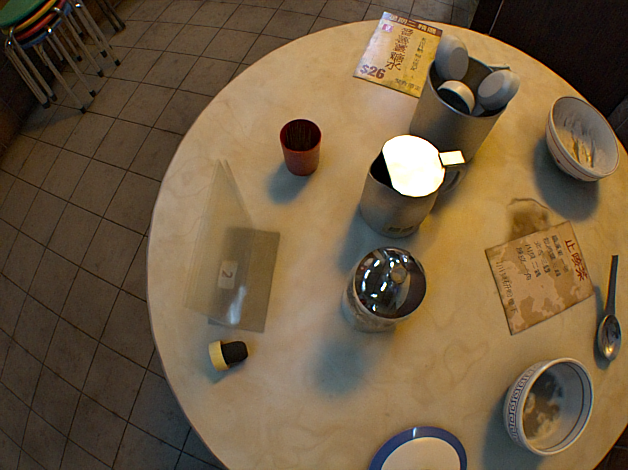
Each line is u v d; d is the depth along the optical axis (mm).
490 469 308
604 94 848
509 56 506
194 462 951
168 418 1002
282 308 387
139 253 1194
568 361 288
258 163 448
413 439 318
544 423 311
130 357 1072
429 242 405
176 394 358
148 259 412
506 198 419
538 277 380
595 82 833
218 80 1438
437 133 389
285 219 421
